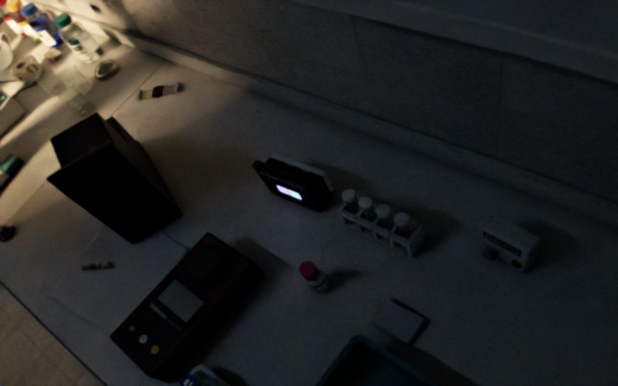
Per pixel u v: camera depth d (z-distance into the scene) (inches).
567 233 28.56
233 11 33.23
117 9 44.50
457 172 32.47
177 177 38.91
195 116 41.81
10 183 44.03
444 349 27.24
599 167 25.23
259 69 38.36
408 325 27.94
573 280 27.18
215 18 35.50
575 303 26.55
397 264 30.41
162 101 43.89
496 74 23.99
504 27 10.87
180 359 29.91
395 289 29.66
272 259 32.93
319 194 32.58
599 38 9.99
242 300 32.03
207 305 29.93
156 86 44.56
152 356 29.23
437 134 31.60
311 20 29.00
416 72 27.46
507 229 26.33
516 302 27.45
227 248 31.61
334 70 32.18
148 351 29.46
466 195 31.48
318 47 30.99
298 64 34.22
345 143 36.13
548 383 24.98
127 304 34.20
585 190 27.59
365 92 32.27
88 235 38.38
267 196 35.64
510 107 25.44
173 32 41.79
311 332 29.73
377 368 27.54
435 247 30.30
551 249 28.36
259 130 39.06
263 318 31.01
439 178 32.60
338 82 33.16
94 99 46.67
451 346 27.22
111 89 46.72
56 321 35.16
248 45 36.08
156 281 34.49
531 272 28.03
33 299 36.72
